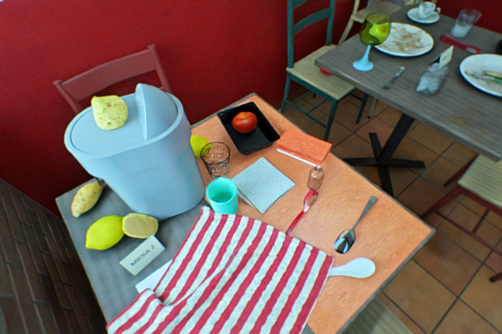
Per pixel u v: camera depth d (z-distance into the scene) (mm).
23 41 849
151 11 1035
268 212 727
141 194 606
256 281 621
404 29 1231
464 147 1780
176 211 718
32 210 1145
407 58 1122
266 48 1557
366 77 1057
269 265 640
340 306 587
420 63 1098
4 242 817
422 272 1330
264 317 577
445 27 1256
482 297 1255
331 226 697
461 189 1122
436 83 1020
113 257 670
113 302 609
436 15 1294
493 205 1070
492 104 943
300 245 656
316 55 1662
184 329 569
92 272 650
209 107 1564
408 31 1222
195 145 791
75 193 786
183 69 1289
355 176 785
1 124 953
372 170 1698
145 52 1038
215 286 598
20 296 726
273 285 614
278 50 1633
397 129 1430
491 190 1066
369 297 597
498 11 2151
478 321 1200
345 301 593
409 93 992
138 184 575
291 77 1638
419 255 1379
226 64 1441
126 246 686
